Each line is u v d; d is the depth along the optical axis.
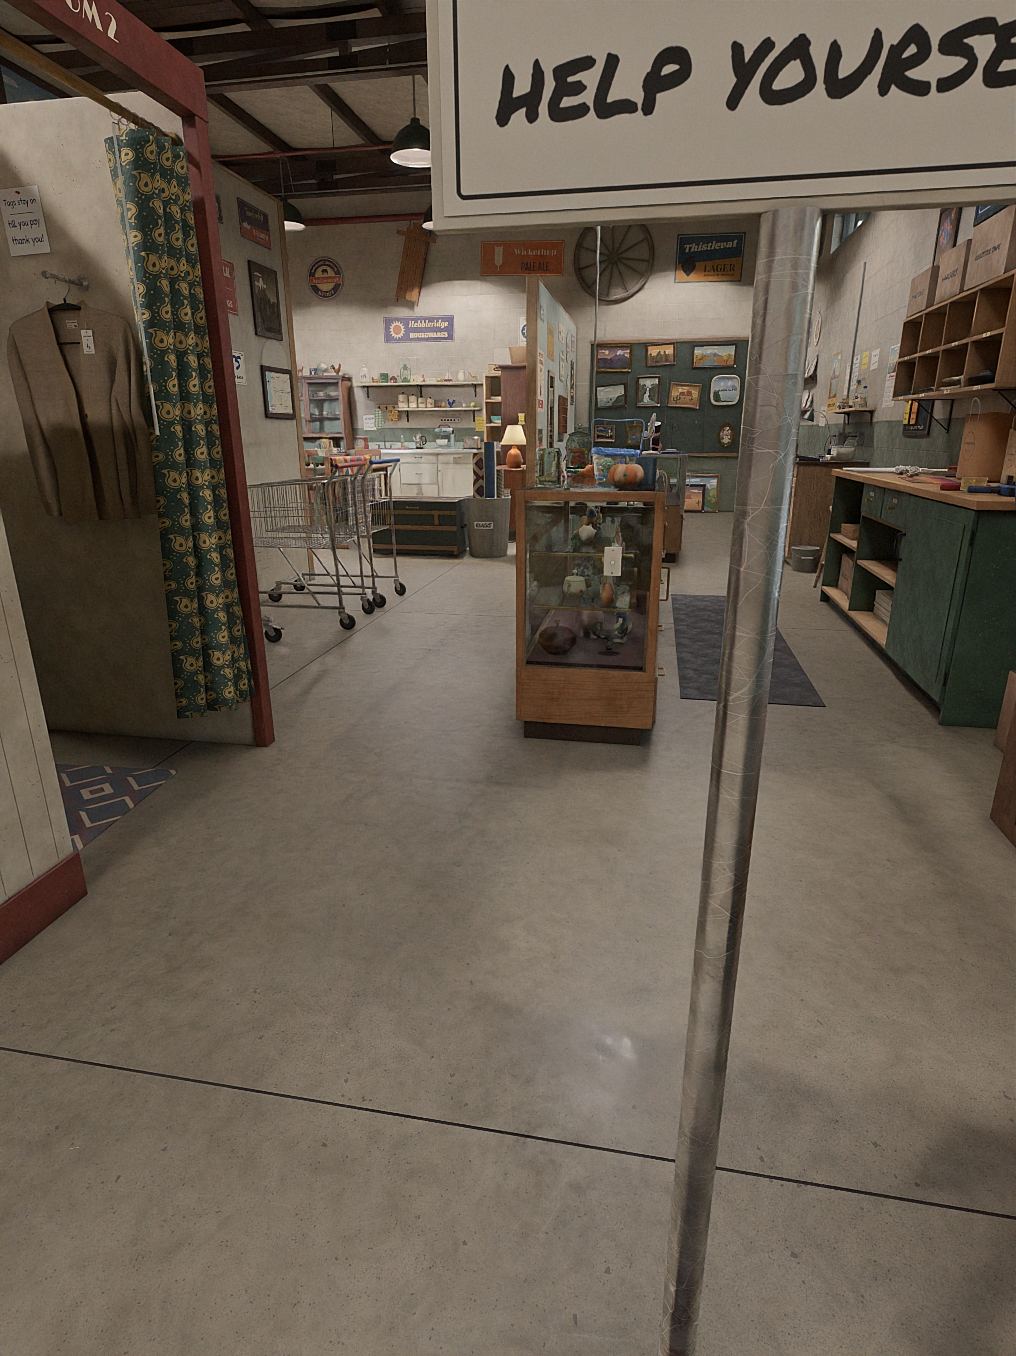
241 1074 1.395
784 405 0.282
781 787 2.511
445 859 2.095
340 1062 1.420
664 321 10.494
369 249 10.925
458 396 11.332
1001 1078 1.380
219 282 2.373
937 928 1.797
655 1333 0.992
